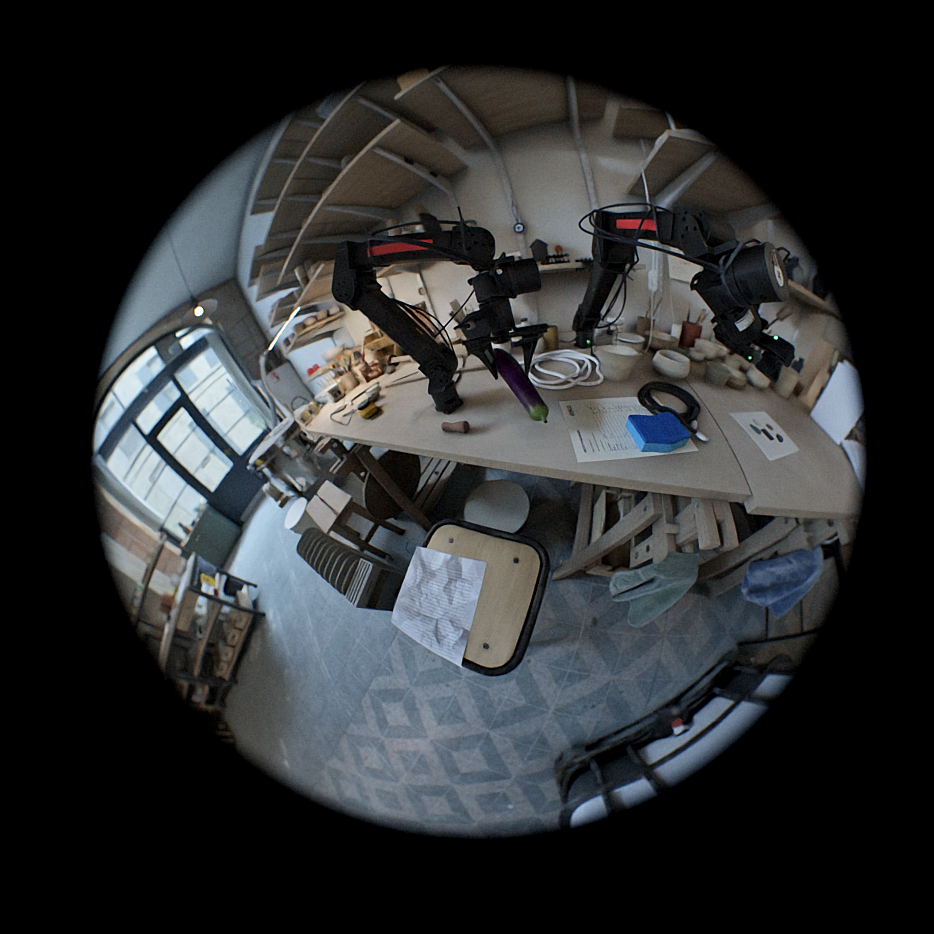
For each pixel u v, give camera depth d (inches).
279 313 29.25
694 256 2.69
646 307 19.38
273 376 70.05
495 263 8.53
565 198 11.85
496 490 36.63
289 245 19.10
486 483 38.41
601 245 8.29
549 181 10.26
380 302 10.39
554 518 39.62
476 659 10.10
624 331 24.34
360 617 31.05
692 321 16.05
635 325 22.56
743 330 2.90
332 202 8.83
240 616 20.89
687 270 11.09
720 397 9.54
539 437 12.43
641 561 13.26
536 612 12.06
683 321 15.79
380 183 9.36
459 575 15.82
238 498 69.21
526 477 49.42
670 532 9.26
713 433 7.90
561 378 17.20
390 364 38.28
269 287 24.65
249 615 24.10
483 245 7.57
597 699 12.11
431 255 8.16
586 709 11.34
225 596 25.01
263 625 25.99
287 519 42.63
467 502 36.37
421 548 18.67
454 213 17.80
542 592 13.15
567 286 23.27
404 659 23.82
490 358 14.14
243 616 21.91
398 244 7.43
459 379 22.75
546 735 9.38
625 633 18.98
